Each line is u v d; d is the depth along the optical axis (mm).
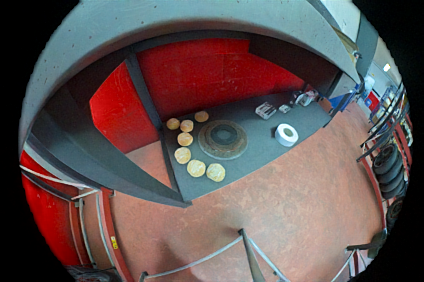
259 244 489
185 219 587
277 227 543
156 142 907
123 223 508
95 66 97
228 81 756
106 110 486
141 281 190
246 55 623
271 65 757
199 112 768
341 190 614
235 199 667
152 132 816
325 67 226
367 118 1669
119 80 416
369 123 1489
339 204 543
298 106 946
